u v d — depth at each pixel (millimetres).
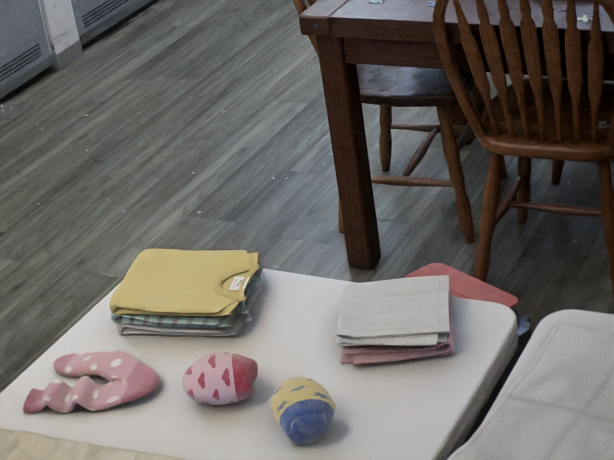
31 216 3998
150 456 1444
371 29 3001
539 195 3583
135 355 1668
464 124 3925
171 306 1677
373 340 1554
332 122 3211
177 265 1781
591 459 1306
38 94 4999
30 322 3394
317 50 3144
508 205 3215
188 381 1525
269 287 1777
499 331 1579
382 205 3692
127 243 3731
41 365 1679
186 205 3899
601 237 3308
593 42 2682
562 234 3360
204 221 3782
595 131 2831
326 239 3562
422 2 3037
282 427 1430
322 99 4489
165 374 1616
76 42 5303
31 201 4101
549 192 3589
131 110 4684
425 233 3498
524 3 2701
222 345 1659
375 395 1501
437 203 3646
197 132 4400
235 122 4426
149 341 1695
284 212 3753
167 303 1687
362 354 1566
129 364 1618
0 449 1503
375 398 1495
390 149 3837
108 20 5504
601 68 2717
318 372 1566
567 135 2915
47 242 3816
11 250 3803
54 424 1548
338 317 1676
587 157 2840
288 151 4138
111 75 5060
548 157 2891
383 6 3054
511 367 2270
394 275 3322
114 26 5592
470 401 1462
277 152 4145
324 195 3811
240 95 4647
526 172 3334
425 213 3604
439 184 3394
